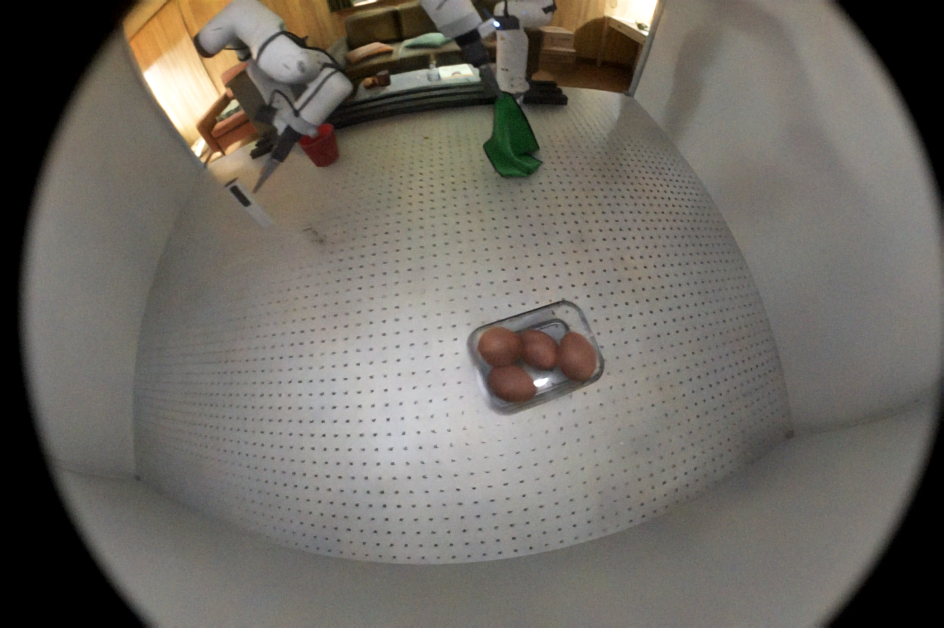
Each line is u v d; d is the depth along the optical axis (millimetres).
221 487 352
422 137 698
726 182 565
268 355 468
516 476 402
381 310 505
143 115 306
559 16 1905
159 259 576
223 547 231
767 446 385
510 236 567
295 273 537
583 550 325
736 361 463
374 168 652
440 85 784
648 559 241
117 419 292
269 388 444
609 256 551
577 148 684
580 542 353
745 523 207
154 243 543
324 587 225
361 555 338
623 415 435
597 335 489
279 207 615
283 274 537
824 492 132
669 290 524
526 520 373
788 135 307
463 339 486
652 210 605
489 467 408
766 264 488
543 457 413
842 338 265
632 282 529
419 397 449
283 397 439
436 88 779
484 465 409
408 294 517
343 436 420
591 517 370
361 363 468
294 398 440
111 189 274
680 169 679
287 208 612
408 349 479
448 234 567
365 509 373
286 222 593
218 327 487
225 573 161
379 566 319
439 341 488
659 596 157
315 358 469
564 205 600
